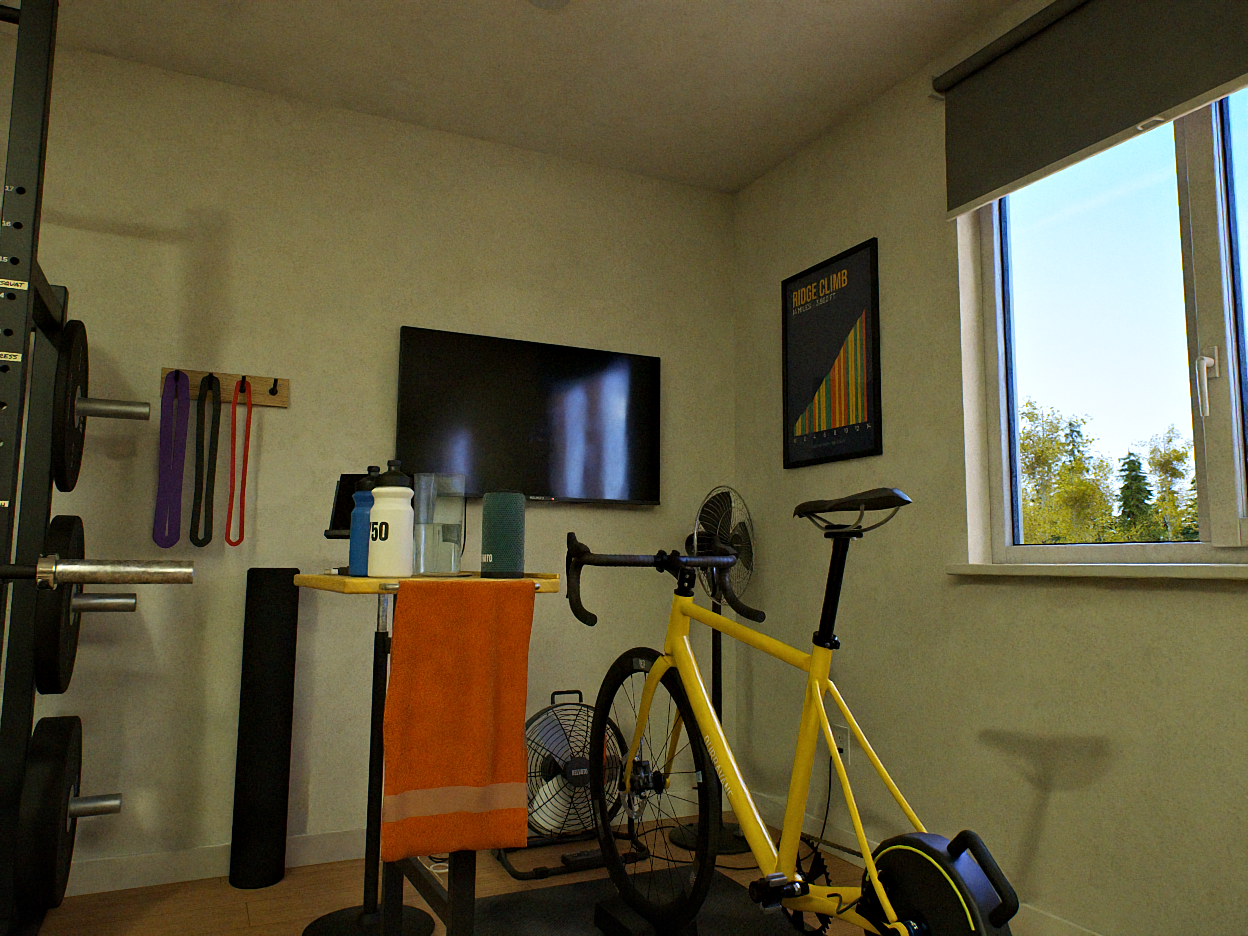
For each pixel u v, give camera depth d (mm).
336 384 2918
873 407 2814
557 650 3157
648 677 2154
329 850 2757
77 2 2463
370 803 2256
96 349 2630
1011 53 2413
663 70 2766
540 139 3221
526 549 3145
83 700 2530
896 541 2714
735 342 3607
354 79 2836
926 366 2644
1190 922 1871
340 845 2772
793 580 3167
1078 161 2192
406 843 1402
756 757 3308
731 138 3200
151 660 2612
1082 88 2200
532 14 2492
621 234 3437
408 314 3045
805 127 3116
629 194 3471
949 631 2505
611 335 3375
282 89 2900
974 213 2603
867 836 2754
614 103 2966
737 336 3596
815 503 1681
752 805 1838
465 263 3152
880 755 2723
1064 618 2179
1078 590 2150
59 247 2615
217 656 2688
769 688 3259
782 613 3214
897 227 2792
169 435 2619
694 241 3580
